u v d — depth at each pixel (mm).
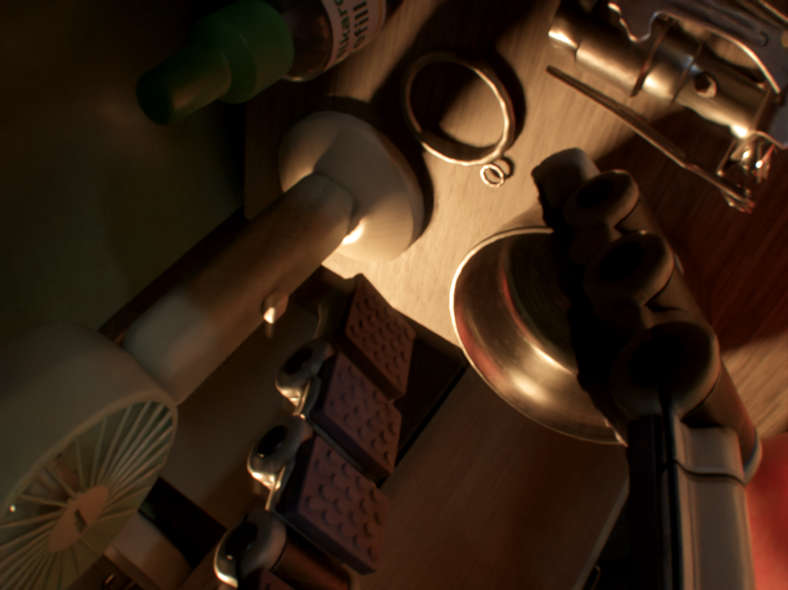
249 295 225
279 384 150
